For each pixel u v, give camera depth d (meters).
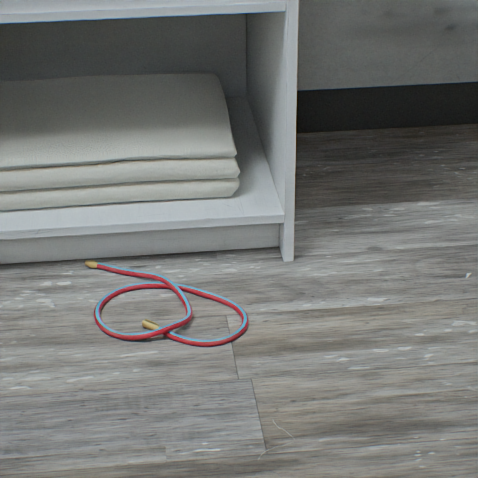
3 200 2.071
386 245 2.178
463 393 1.787
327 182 2.402
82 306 2.003
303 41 2.512
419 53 2.556
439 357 1.868
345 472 1.632
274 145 2.154
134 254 2.147
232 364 1.855
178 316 1.975
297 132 2.611
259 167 2.241
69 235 2.051
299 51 2.522
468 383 1.809
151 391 1.795
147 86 2.333
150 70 2.493
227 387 1.803
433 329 1.937
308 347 1.894
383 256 2.143
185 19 2.448
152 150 2.077
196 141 2.113
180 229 2.133
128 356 1.875
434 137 2.589
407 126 2.635
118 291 2.028
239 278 2.079
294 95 1.971
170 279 2.078
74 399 1.779
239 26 2.469
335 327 1.944
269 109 2.192
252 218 2.076
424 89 2.595
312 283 2.064
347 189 2.375
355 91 2.579
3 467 1.645
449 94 2.608
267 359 1.866
